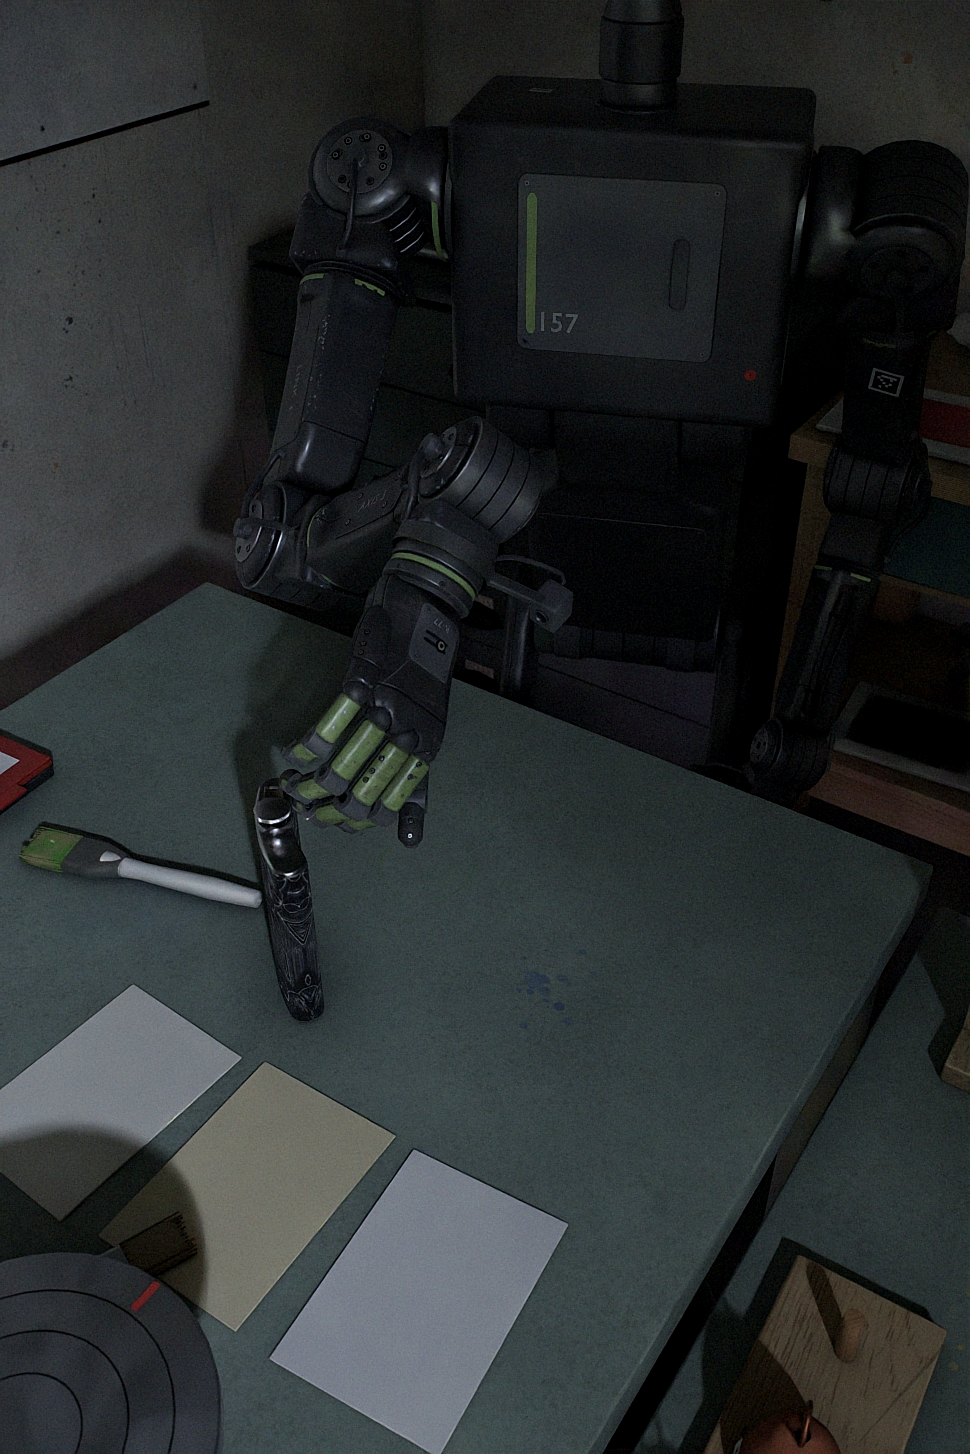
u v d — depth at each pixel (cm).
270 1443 68.6
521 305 112.6
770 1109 84.6
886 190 103.5
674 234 106.4
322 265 111.8
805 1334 75.9
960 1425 73.5
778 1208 84.1
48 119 191.2
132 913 98.7
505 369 116.4
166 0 201.2
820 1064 88.5
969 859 228.7
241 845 104.5
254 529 107.9
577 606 155.1
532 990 92.5
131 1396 60.2
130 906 99.3
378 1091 85.9
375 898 99.8
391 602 81.0
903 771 214.4
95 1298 63.9
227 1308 74.2
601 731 238.0
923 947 101.5
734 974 93.6
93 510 224.1
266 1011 91.2
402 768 80.6
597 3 230.9
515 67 245.5
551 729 115.9
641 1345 72.5
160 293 220.5
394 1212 78.8
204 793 109.5
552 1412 69.7
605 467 127.5
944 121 209.3
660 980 93.2
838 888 100.2
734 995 92.0
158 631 128.6
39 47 186.2
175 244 219.6
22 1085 86.3
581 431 123.2
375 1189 80.3
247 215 231.0
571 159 104.9
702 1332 77.8
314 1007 89.6
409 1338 72.8
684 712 224.7
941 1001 97.3
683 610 151.3
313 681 121.9
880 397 120.8
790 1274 78.9
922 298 109.5
